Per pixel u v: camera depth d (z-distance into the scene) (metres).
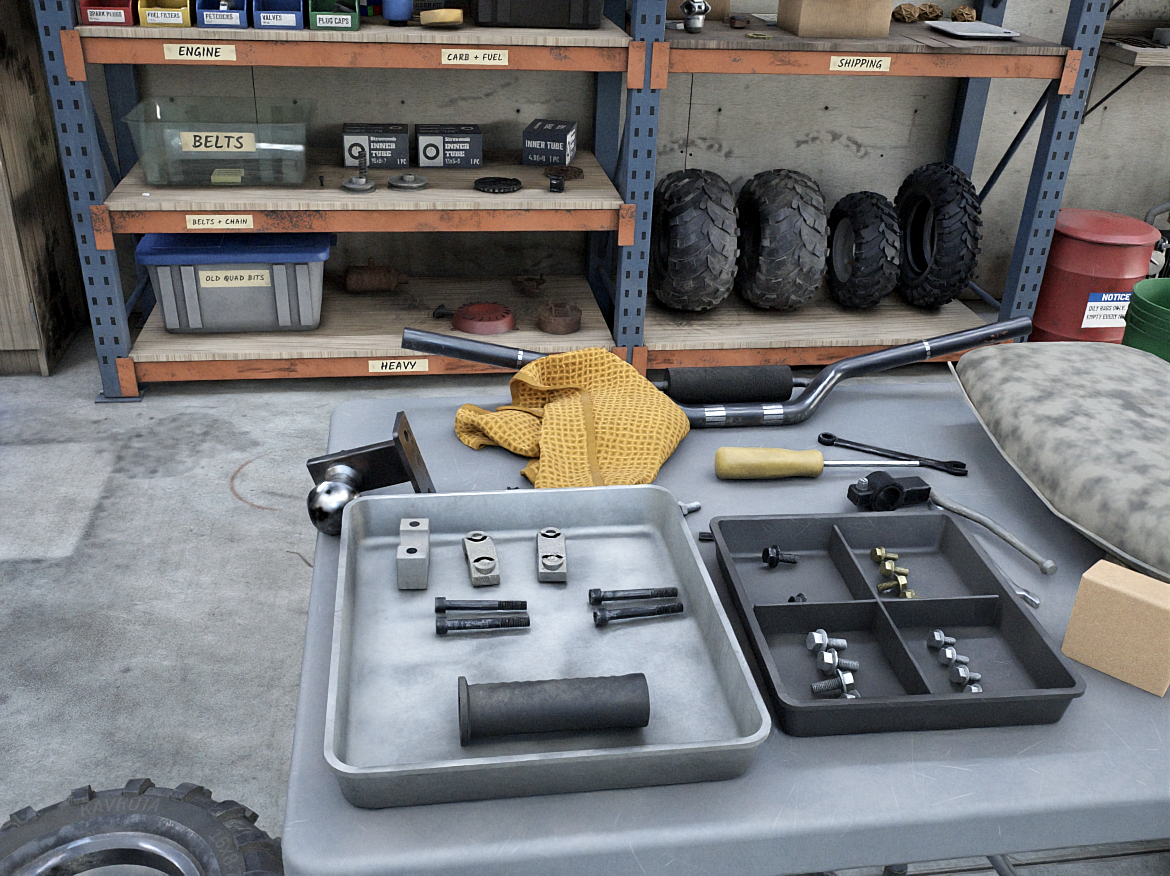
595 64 2.557
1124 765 0.710
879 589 0.861
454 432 1.081
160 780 1.650
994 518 0.977
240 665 1.887
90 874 1.091
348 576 0.812
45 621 1.972
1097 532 0.876
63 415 2.674
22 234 2.700
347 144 2.867
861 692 0.759
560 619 0.821
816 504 0.987
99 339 2.678
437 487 0.986
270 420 2.694
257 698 1.816
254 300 2.816
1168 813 0.698
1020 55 2.696
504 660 0.777
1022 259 2.953
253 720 1.770
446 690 0.746
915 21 3.022
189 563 2.148
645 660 0.783
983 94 3.228
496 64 2.524
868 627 0.818
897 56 2.652
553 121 3.078
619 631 0.811
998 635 0.820
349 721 0.712
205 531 2.250
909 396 1.198
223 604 2.037
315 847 0.626
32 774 1.650
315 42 2.446
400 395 2.847
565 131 2.971
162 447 2.553
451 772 0.640
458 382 2.931
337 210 2.626
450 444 1.059
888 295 3.124
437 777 0.641
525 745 0.703
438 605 0.810
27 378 2.848
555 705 0.691
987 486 1.028
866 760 0.705
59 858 1.077
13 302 2.740
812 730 0.716
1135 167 3.501
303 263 2.783
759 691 0.760
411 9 2.548
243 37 2.415
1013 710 0.726
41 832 1.083
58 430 2.606
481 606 0.816
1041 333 3.096
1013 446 0.977
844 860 0.673
